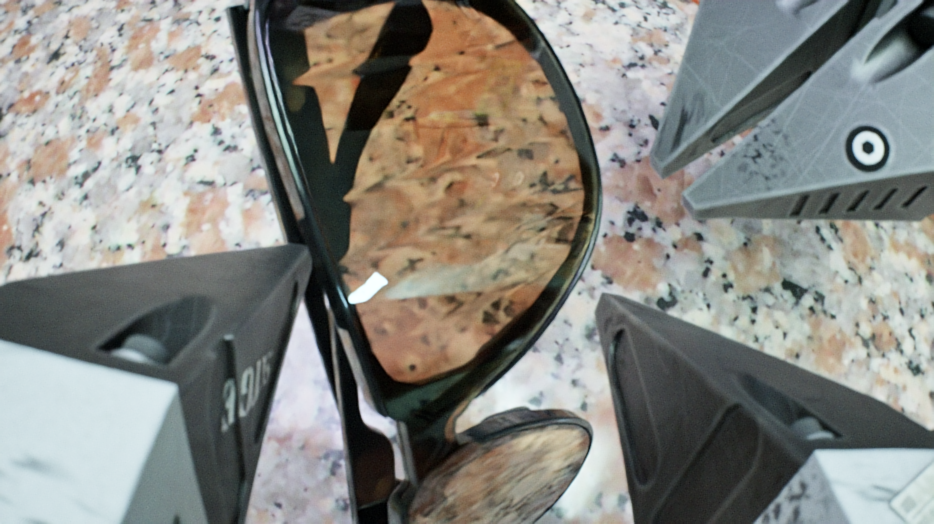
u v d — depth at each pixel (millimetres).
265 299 68
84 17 287
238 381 58
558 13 284
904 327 227
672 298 229
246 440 65
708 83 97
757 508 52
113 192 242
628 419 90
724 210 97
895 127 76
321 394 213
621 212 243
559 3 287
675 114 100
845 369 219
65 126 256
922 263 239
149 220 237
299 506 197
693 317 227
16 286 52
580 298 229
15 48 280
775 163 89
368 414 211
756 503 52
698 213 99
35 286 53
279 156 71
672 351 78
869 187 81
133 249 232
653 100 265
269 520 195
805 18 85
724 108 95
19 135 255
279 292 76
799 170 86
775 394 66
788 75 95
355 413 118
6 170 247
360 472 124
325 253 72
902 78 75
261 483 200
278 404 211
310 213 71
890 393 215
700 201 97
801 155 86
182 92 263
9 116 260
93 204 239
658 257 236
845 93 81
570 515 199
